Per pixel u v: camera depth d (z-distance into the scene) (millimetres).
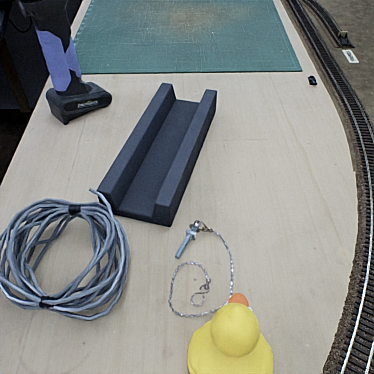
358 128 540
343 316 355
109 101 597
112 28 795
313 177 486
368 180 475
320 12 833
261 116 578
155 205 407
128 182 455
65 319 357
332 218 439
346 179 483
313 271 391
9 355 335
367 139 530
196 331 326
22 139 545
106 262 400
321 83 642
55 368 327
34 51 2107
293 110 588
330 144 531
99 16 839
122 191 442
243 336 273
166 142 515
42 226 385
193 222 437
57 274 391
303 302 367
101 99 584
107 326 352
